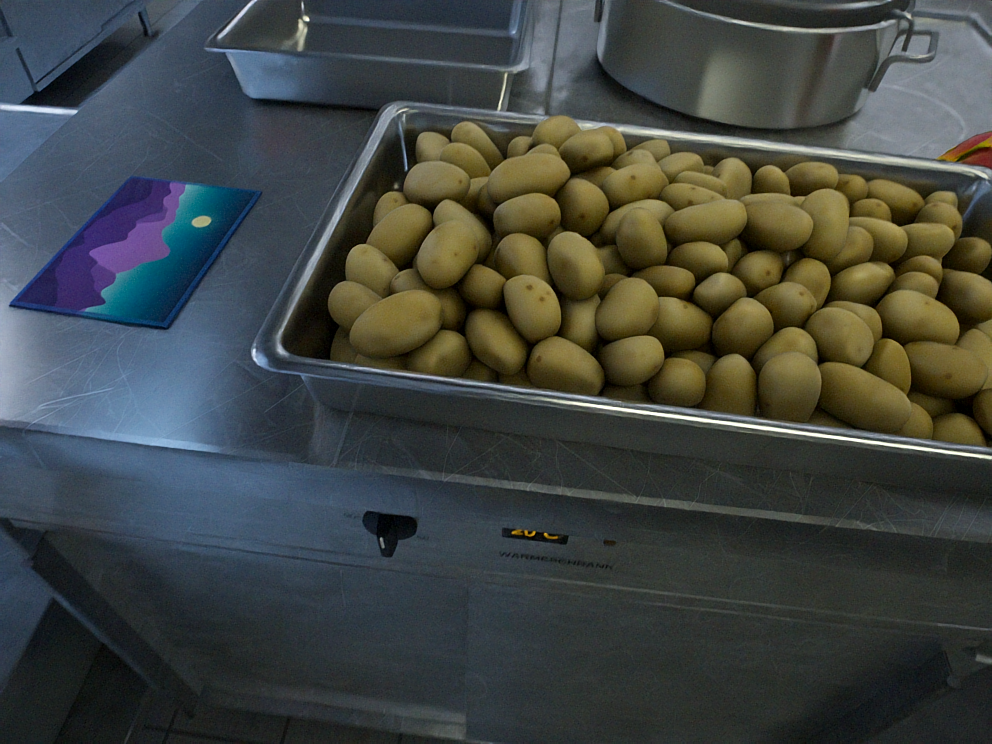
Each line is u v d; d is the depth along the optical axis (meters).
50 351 0.464
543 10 0.915
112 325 0.483
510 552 0.527
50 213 0.570
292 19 0.827
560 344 0.392
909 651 0.588
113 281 0.510
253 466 0.418
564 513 0.417
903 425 0.381
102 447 0.423
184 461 0.424
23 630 0.742
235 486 0.440
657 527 0.417
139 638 0.803
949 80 0.855
